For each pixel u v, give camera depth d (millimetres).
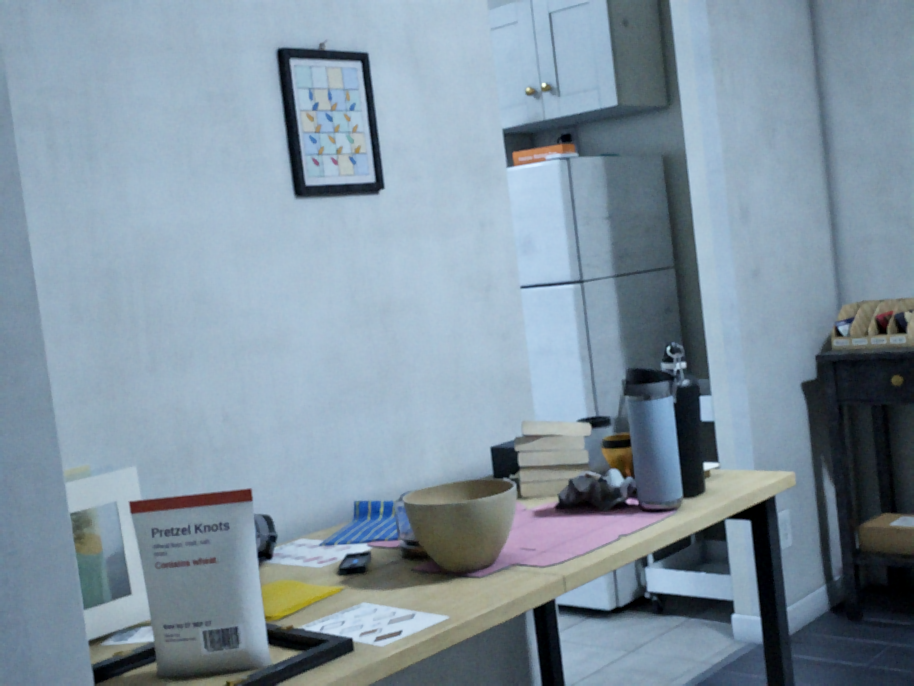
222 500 1580
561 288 4094
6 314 1161
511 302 2889
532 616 2898
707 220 3699
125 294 2121
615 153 4690
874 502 4188
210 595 1569
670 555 4424
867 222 4077
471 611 1725
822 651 3632
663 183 4494
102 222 2094
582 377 4087
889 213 4025
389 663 1579
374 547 2188
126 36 2145
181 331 2203
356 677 1536
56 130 2038
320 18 2482
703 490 2303
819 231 4087
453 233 2750
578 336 4078
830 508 4061
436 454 2679
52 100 2034
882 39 3966
